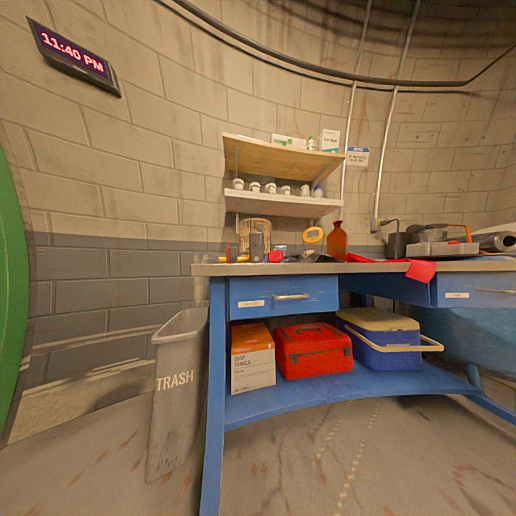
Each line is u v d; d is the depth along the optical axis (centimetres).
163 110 97.6
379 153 136.2
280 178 115.9
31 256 84.7
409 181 144.0
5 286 78.3
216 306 41.8
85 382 91.0
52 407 89.2
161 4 98.7
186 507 58.6
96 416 89.6
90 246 89.6
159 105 97.2
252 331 85.2
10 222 79.8
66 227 87.8
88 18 92.1
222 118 105.3
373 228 133.5
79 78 90.4
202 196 102.4
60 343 88.4
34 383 87.5
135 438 76.7
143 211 94.6
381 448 72.8
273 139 89.3
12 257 79.4
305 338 82.0
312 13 118.6
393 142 138.6
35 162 86.3
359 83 129.0
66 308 88.2
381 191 138.2
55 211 87.1
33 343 86.7
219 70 105.0
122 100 93.5
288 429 74.5
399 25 133.7
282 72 114.7
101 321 91.1
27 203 85.5
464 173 155.0
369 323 85.8
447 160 150.8
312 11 118.5
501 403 105.9
